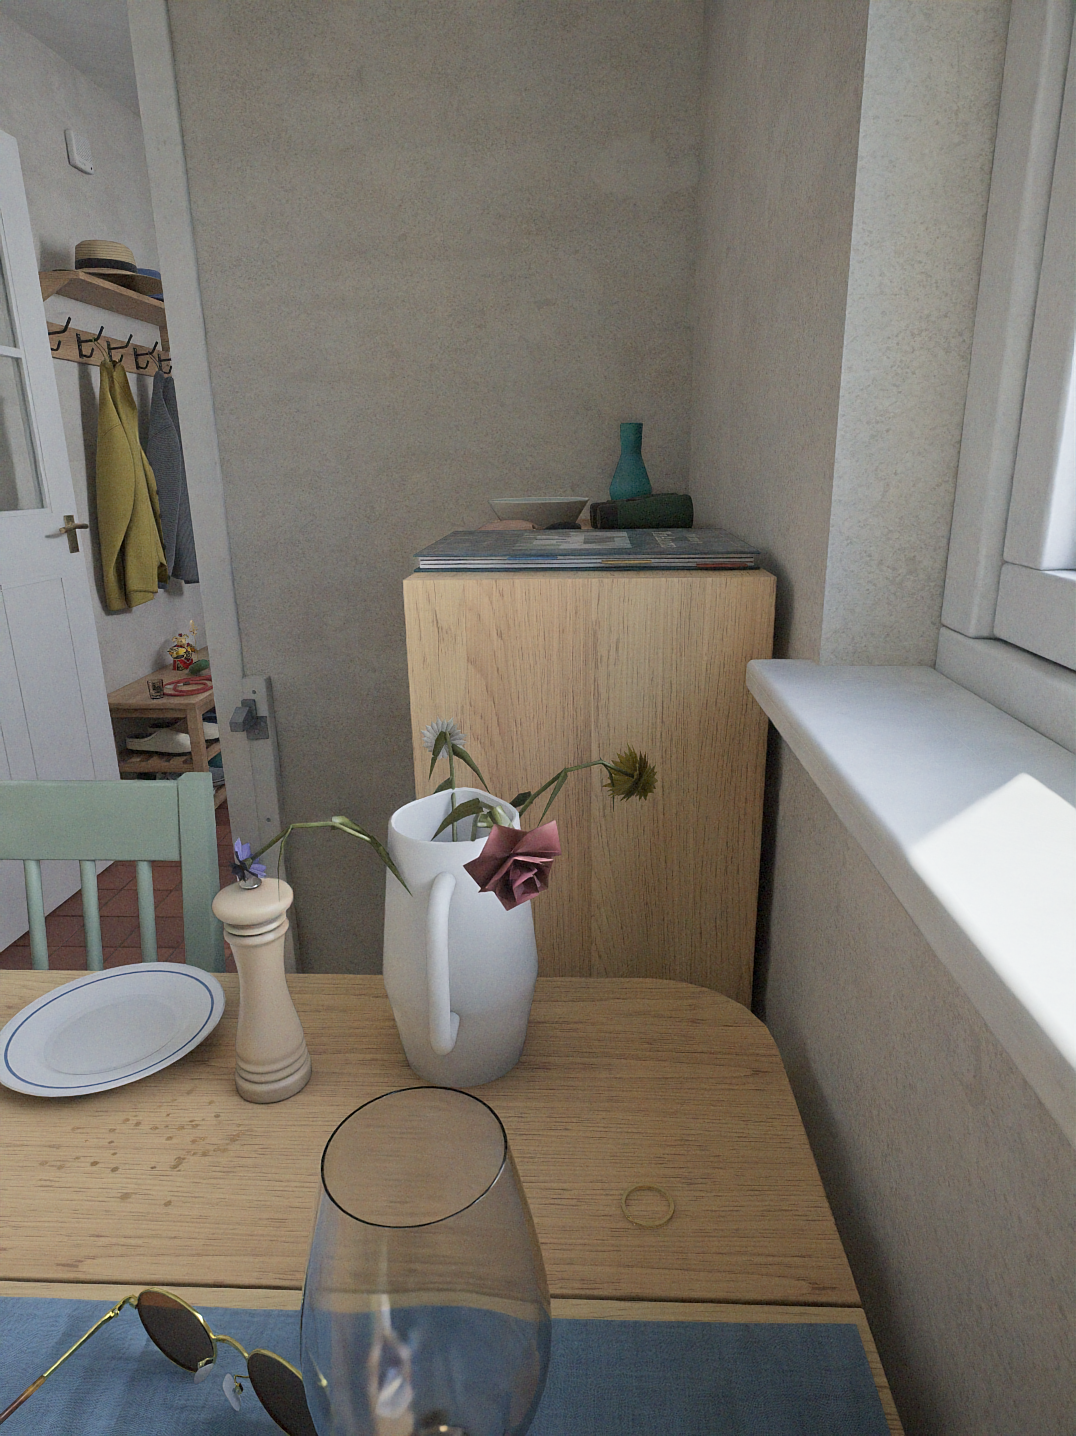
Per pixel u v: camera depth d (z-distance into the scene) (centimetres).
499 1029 61.0
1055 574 51.0
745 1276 47.5
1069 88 48.9
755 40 89.9
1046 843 35.2
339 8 131.6
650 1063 64.4
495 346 144.0
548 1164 55.3
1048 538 51.8
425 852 57.2
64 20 246.0
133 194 310.6
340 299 143.1
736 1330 44.4
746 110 95.0
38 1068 62.9
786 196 76.1
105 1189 53.9
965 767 43.9
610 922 82.5
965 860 33.8
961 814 38.2
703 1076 63.0
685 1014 70.0
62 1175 55.0
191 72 134.9
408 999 59.9
